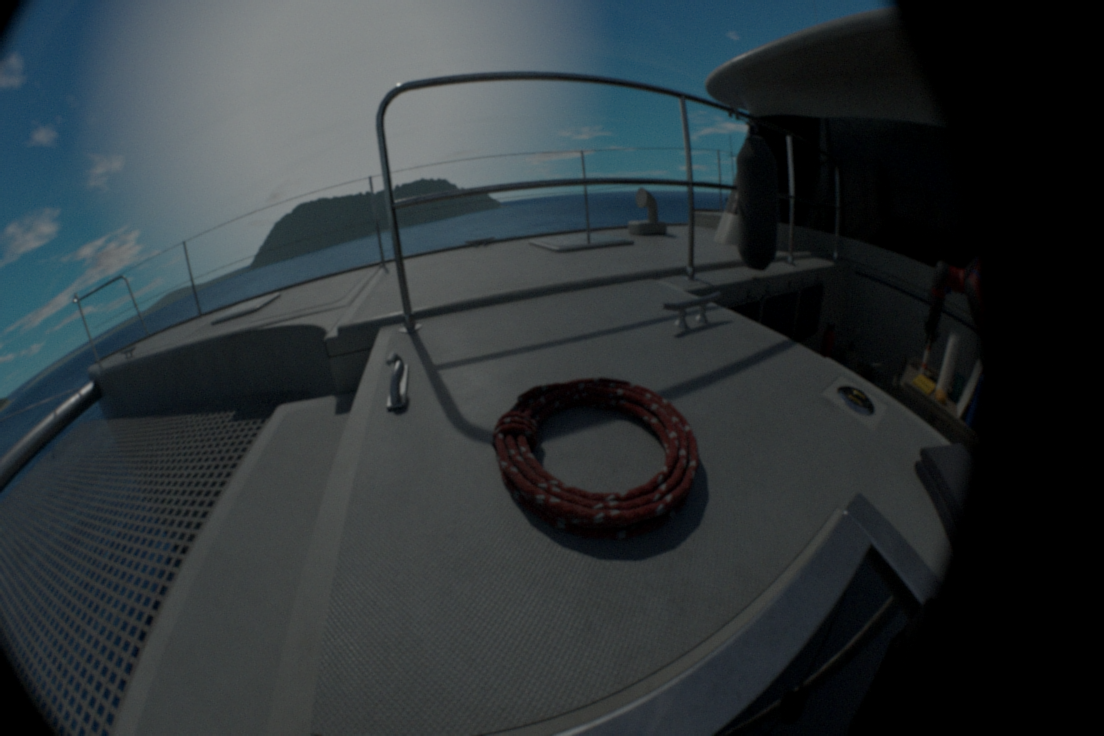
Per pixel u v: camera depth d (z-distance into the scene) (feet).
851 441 0.632
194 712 0.564
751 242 2.654
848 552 0.287
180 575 1.248
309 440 2.574
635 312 2.461
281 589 1.298
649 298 2.723
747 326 1.830
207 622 1.022
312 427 2.759
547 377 1.795
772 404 1.070
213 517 1.739
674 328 2.055
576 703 0.447
